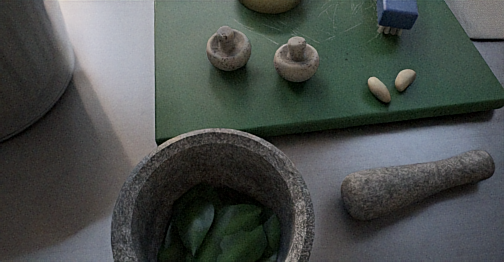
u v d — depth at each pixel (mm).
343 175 351
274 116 358
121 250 209
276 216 280
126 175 339
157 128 345
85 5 464
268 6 430
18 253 296
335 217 327
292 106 366
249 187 295
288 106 366
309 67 356
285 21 435
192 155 264
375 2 462
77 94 387
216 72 386
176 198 288
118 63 413
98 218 315
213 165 285
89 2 468
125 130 365
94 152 350
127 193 229
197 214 269
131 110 379
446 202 341
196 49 404
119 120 371
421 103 375
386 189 299
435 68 403
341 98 374
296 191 238
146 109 381
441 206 338
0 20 283
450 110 382
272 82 382
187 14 435
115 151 352
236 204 292
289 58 366
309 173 350
